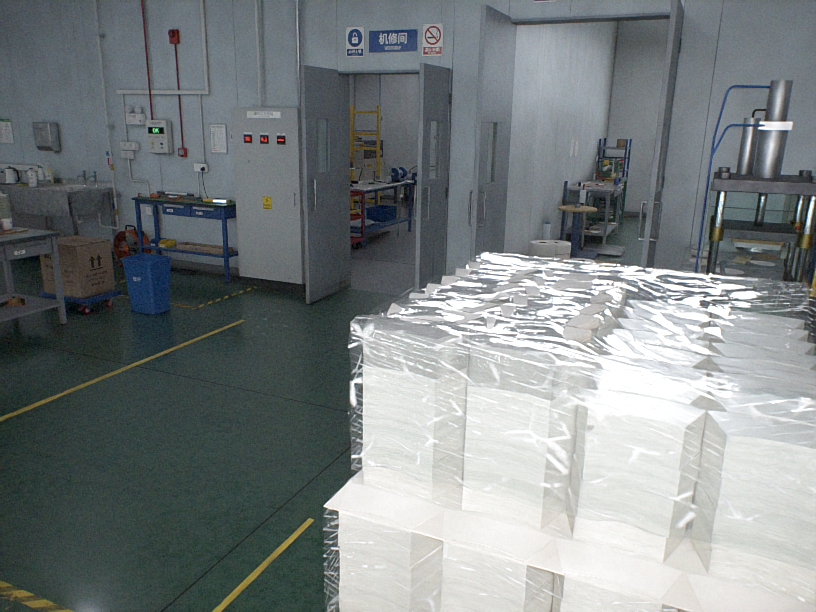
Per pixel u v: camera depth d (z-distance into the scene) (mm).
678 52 5164
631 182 12942
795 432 1208
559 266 2122
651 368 1510
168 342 5304
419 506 1467
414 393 1456
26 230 5526
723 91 5159
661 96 4667
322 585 2579
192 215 7205
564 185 9009
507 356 1320
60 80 7963
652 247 5327
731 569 1254
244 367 4805
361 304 6503
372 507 1460
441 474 1496
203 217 7150
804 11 4833
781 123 3337
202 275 7559
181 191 7608
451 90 6031
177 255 7864
